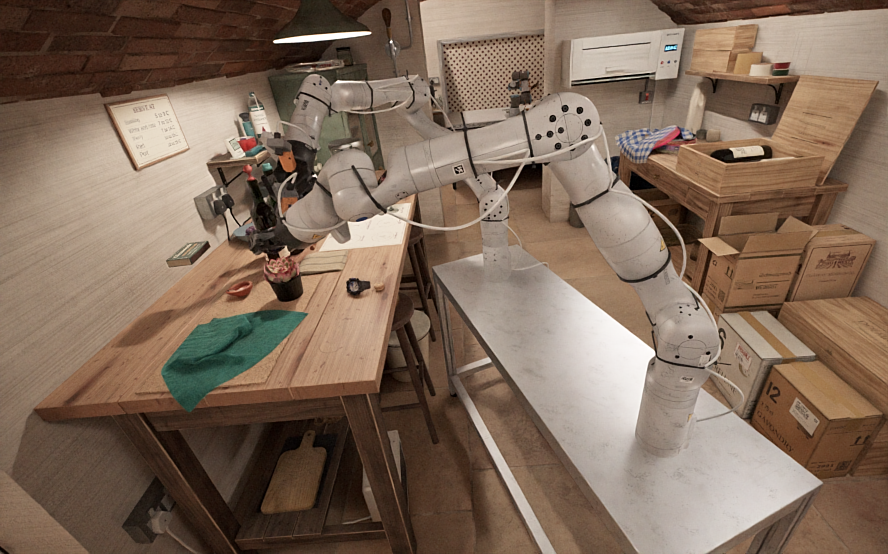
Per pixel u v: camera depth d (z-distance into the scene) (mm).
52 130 957
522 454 1604
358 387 848
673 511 710
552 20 2866
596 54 2691
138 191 1196
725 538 666
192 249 1120
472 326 1246
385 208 605
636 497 736
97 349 1021
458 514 1423
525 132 530
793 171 1661
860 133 1617
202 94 1546
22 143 888
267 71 2115
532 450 1616
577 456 818
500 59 4700
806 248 1603
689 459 791
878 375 1286
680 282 690
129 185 1166
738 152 1879
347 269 1282
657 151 2364
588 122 523
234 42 1519
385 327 995
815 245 1581
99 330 1031
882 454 1353
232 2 1267
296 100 965
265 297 1166
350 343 952
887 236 1550
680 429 756
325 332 999
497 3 5166
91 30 897
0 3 683
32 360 869
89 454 976
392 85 1070
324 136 2255
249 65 1847
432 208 3454
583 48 2665
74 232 989
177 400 845
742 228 1743
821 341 1483
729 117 2378
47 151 941
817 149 1717
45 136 940
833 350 1436
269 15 1573
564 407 928
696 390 712
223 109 1678
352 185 565
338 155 574
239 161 1525
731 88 2338
